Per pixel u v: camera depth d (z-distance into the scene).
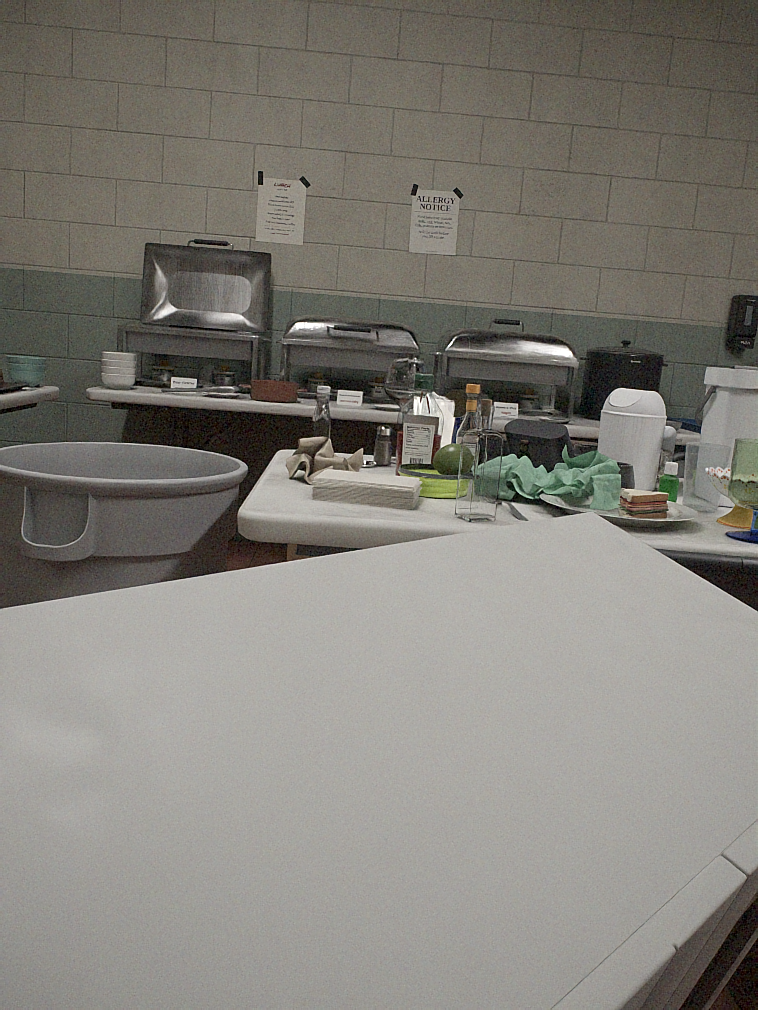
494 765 0.494
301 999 0.328
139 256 3.937
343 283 3.990
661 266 4.025
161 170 3.874
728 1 3.828
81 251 3.924
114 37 3.768
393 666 0.553
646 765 0.541
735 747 0.594
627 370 3.707
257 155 3.876
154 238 3.925
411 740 0.491
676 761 0.556
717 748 0.586
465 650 0.599
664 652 0.693
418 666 0.562
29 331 3.980
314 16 3.781
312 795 0.427
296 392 3.389
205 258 3.909
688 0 3.821
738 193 3.978
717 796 0.535
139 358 3.833
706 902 0.444
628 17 3.825
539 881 0.423
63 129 3.829
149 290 3.890
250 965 0.335
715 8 3.831
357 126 3.869
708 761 0.568
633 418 1.713
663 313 4.065
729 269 4.038
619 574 0.812
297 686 0.503
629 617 0.732
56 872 0.345
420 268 3.989
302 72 3.820
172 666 0.484
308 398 3.714
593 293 4.037
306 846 0.397
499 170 3.923
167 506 1.684
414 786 0.457
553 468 1.798
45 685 0.439
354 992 0.338
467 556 0.742
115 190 3.882
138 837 0.372
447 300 4.020
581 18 3.820
